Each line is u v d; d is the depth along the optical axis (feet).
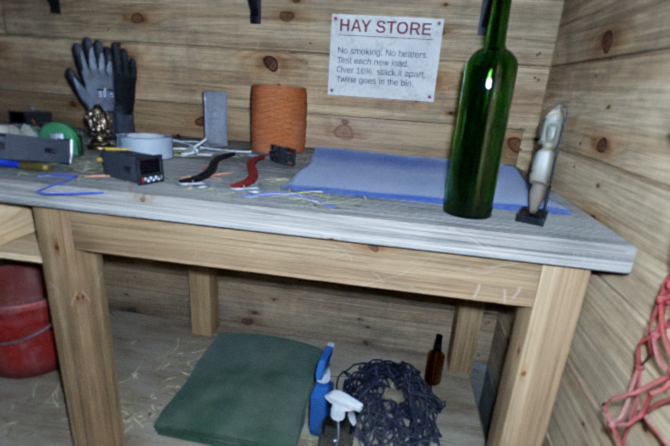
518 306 2.343
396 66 3.745
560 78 3.317
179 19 3.916
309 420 3.331
